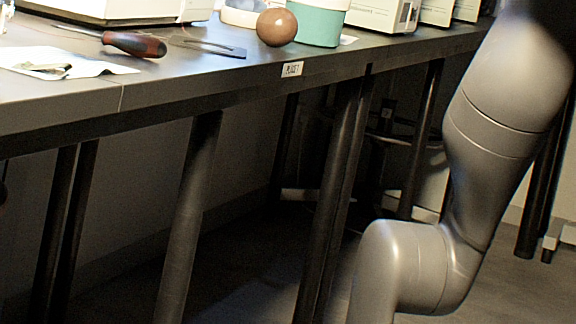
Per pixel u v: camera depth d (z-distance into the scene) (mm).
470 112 1045
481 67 1040
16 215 2300
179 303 1421
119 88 1074
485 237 1114
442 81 3960
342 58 1775
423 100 2709
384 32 2223
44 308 2265
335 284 3057
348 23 2235
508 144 1036
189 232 1411
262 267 3085
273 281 2983
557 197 4108
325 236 2034
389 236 1146
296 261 3199
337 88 4034
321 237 2032
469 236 1124
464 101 1053
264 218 3553
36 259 2403
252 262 3112
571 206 4090
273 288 2926
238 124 3378
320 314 2130
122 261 2800
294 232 3497
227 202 3423
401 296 1135
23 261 2353
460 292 1144
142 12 1523
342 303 2910
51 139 1034
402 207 2726
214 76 1292
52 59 1128
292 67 1549
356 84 2010
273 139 3719
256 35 1765
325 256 2045
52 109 965
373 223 1178
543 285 3431
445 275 1140
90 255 2640
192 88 1240
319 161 4131
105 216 2670
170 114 1272
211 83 1288
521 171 1064
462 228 1133
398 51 2124
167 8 1597
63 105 981
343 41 1926
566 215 4096
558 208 4107
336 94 4035
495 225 1106
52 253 2251
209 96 1369
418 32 2478
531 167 4144
